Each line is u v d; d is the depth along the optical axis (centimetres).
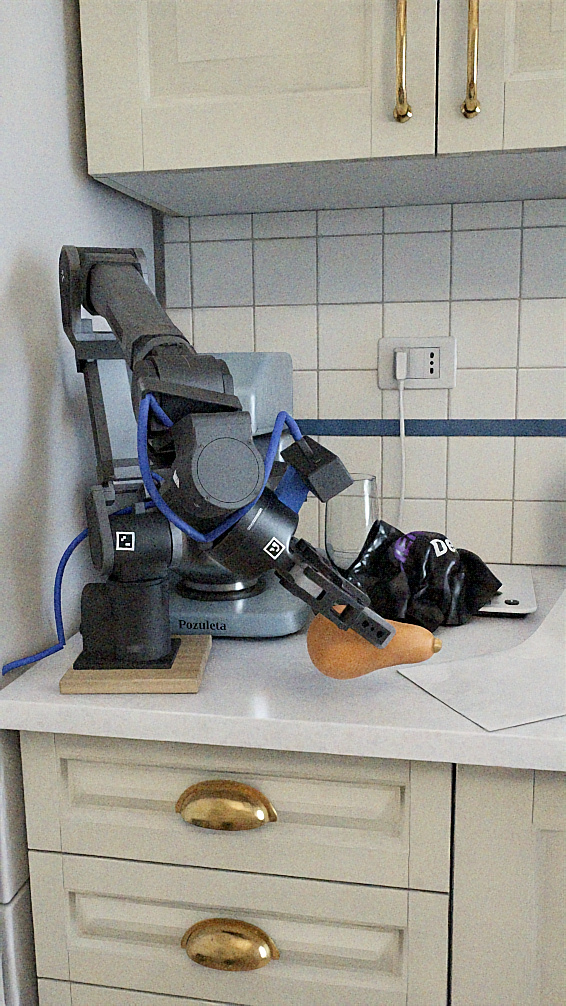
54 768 87.3
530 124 91.2
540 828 78.6
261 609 99.3
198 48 96.5
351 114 94.5
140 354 71.5
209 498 61.1
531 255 123.5
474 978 82.3
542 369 125.9
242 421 62.9
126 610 86.0
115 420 88.8
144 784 86.0
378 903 82.9
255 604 101.3
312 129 95.5
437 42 99.8
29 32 91.9
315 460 67.4
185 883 86.7
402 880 82.0
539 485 128.9
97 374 89.8
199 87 97.8
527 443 128.1
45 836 89.0
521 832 78.8
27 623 93.9
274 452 65.7
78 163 104.5
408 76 92.7
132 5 97.0
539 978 81.9
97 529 84.5
